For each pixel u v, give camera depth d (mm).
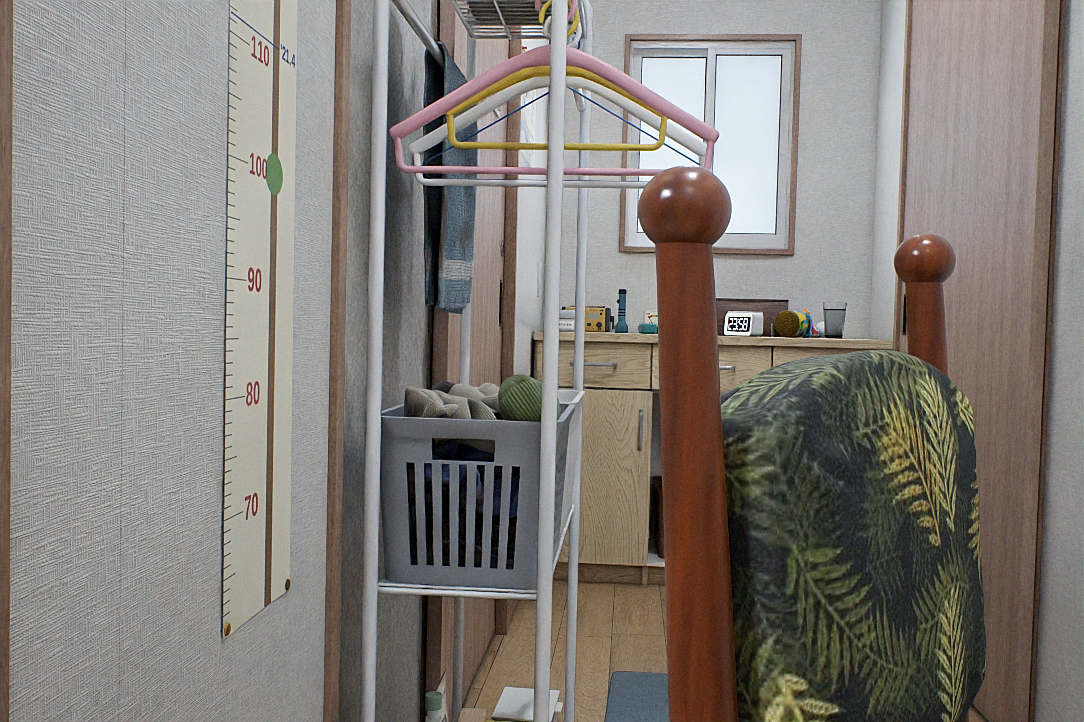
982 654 741
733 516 522
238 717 862
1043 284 2037
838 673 528
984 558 2266
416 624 1909
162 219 697
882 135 3494
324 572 1098
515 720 1701
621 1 3638
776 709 507
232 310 820
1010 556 2114
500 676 2437
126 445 656
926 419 648
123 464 653
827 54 3583
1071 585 1919
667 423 508
